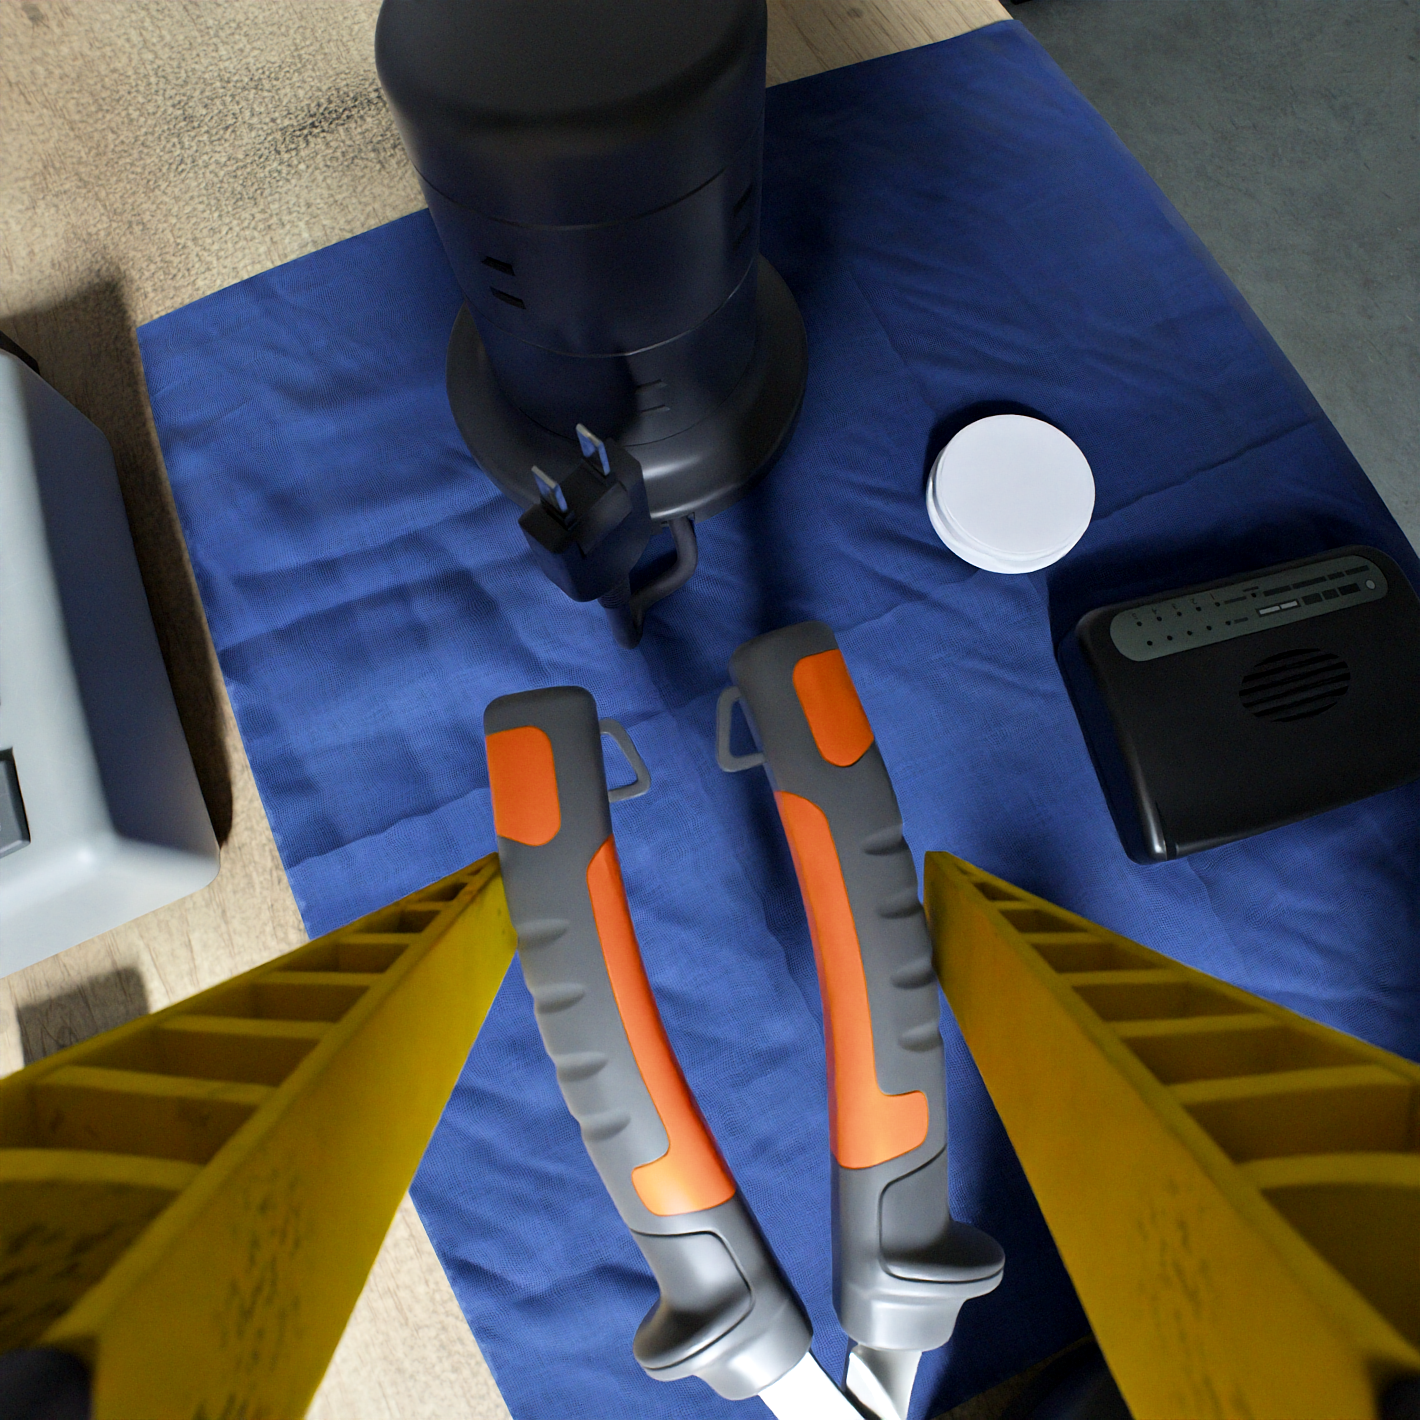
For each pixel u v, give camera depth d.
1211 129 1.473
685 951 0.282
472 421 0.313
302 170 0.365
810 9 0.382
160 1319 0.055
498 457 0.309
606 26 0.184
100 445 0.308
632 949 0.147
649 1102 0.142
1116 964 0.116
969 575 0.311
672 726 0.300
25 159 0.372
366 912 0.287
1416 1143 0.076
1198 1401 0.064
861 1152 0.142
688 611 0.310
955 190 0.352
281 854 0.292
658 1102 0.142
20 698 0.230
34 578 0.241
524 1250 0.261
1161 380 0.329
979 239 0.345
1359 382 1.340
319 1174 0.081
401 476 0.325
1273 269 1.395
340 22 0.388
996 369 0.331
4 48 0.385
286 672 0.308
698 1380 0.250
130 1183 0.064
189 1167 0.067
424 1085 0.113
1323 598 0.281
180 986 0.283
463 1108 0.272
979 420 0.312
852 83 0.368
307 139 0.369
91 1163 0.066
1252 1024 0.091
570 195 0.193
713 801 0.293
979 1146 0.266
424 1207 0.265
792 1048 0.274
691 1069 0.273
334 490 0.324
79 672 0.241
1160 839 0.266
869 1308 0.138
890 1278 0.137
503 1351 0.253
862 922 0.145
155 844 0.246
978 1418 0.246
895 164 0.356
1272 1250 0.056
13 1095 0.076
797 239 0.346
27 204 0.366
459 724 0.302
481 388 0.314
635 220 0.204
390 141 0.367
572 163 0.184
